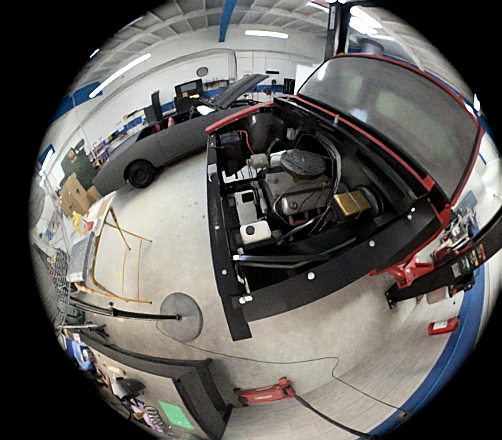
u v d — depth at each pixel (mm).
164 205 2177
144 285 1374
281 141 1255
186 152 2649
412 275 1064
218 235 598
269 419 385
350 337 1163
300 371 965
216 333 1205
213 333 1200
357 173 639
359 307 1376
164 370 481
